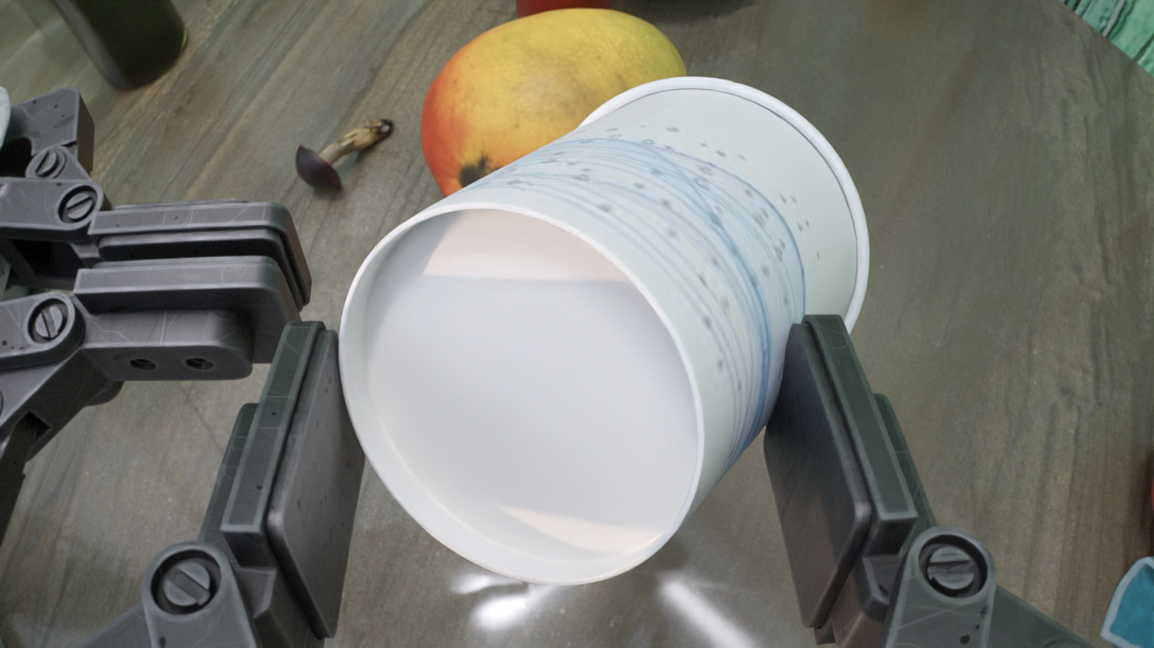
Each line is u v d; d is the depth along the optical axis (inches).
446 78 14.60
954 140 18.25
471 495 4.89
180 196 18.52
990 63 19.27
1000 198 17.57
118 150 19.31
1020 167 17.92
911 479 4.08
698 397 3.74
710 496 15.23
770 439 5.22
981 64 19.25
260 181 18.53
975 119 18.51
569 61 13.82
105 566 14.99
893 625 3.20
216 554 3.42
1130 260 16.83
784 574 14.58
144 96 20.02
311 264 17.55
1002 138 18.27
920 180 17.81
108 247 5.20
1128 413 15.35
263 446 3.80
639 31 14.89
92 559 15.05
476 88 13.97
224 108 19.56
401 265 4.52
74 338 5.00
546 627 14.40
